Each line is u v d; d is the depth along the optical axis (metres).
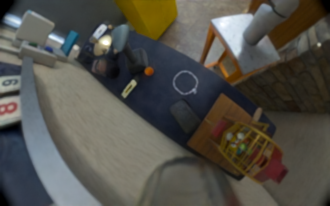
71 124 0.133
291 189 0.194
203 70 0.364
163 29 1.263
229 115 0.330
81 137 0.131
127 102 0.413
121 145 0.188
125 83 0.416
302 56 0.177
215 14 1.229
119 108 0.346
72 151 0.098
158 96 0.392
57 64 0.251
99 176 0.099
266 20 0.182
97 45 0.416
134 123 0.320
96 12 0.723
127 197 0.096
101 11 0.763
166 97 0.387
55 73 0.201
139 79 0.405
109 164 0.128
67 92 0.191
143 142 0.252
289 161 0.331
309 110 0.288
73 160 0.089
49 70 0.182
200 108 0.366
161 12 0.970
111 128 0.215
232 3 1.155
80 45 0.851
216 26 0.378
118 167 0.134
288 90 0.402
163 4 0.881
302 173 0.183
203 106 0.364
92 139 0.146
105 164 0.123
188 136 0.373
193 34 1.299
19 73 0.060
